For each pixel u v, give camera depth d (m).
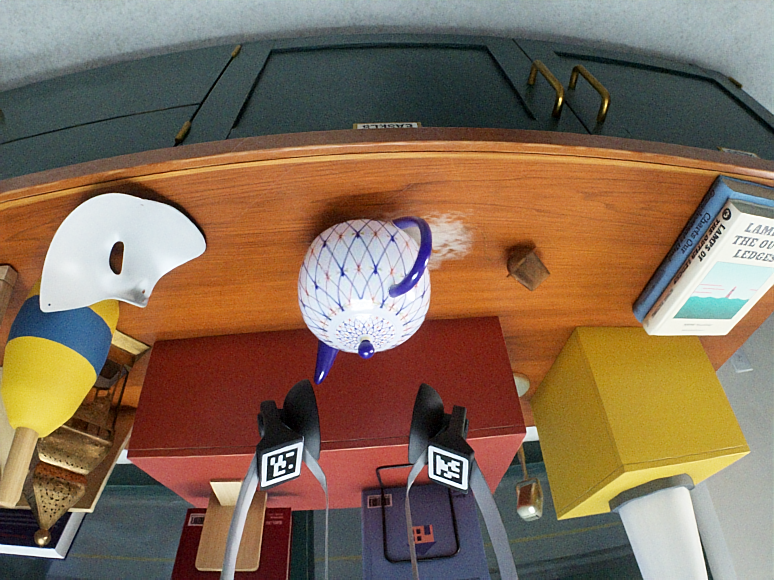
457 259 0.545
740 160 0.456
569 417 0.719
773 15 0.700
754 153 0.513
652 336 0.704
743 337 0.789
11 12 0.541
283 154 0.396
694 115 0.582
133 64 0.607
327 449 0.521
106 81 0.566
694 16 0.722
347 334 0.418
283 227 0.470
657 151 0.437
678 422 0.610
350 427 0.539
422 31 0.749
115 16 0.611
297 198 0.441
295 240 0.488
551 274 0.585
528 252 0.518
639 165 0.444
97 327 0.417
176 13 0.638
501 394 0.573
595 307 0.656
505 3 0.711
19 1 0.531
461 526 0.601
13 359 0.344
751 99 0.669
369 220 0.426
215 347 0.599
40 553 0.514
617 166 0.444
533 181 0.456
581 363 0.677
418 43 0.647
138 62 0.612
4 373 0.343
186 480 0.573
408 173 0.434
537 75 0.584
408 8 0.707
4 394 0.337
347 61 0.596
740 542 0.854
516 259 0.552
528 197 0.474
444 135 0.414
